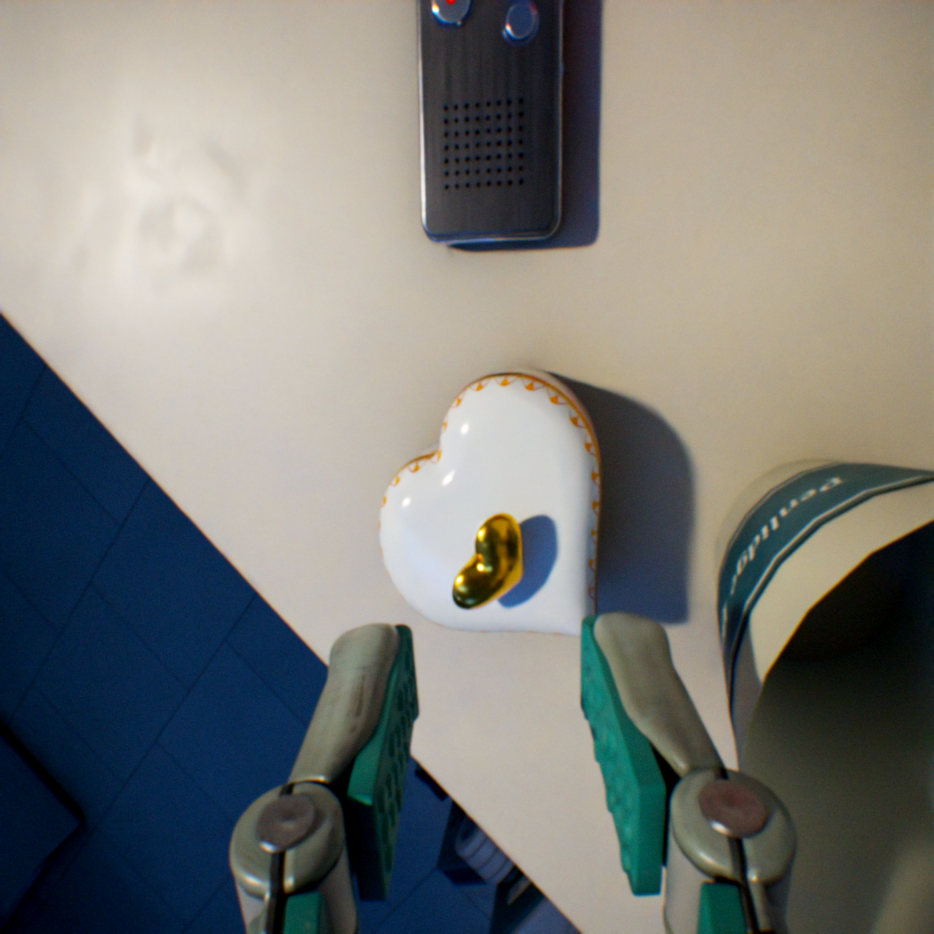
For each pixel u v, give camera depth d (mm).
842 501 111
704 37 155
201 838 1403
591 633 98
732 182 160
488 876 790
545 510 147
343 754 78
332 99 177
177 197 192
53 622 1387
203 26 181
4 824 1337
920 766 137
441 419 187
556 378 172
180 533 1274
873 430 162
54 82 194
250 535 207
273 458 201
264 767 1331
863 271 157
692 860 64
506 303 177
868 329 159
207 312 197
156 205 194
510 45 153
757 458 170
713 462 172
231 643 1294
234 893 1411
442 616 159
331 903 67
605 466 179
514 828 205
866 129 151
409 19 169
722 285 164
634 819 72
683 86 158
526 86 154
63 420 1288
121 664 1366
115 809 1444
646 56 159
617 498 180
